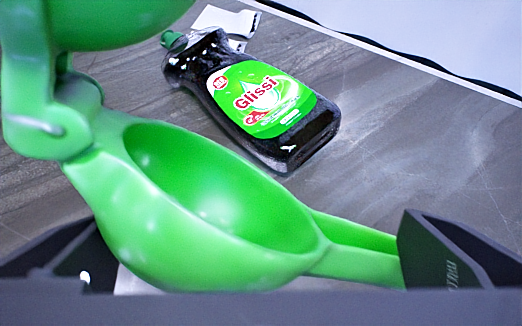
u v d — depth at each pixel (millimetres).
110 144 90
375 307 51
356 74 655
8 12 62
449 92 656
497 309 51
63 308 51
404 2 628
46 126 79
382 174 555
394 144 585
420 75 670
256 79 529
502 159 593
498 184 567
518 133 624
